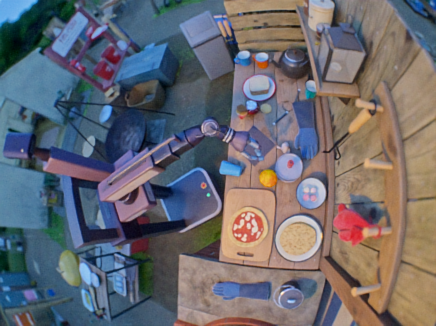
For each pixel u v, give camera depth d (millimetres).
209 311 912
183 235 1892
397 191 255
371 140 407
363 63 379
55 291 2568
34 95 2154
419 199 207
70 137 2995
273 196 860
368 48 323
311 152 824
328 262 622
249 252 839
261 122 963
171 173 2070
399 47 189
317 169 837
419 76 159
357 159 512
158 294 1839
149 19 3113
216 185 1768
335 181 750
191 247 1843
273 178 799
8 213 1677
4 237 2715
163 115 2273
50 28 2430
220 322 835
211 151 1980
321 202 762
